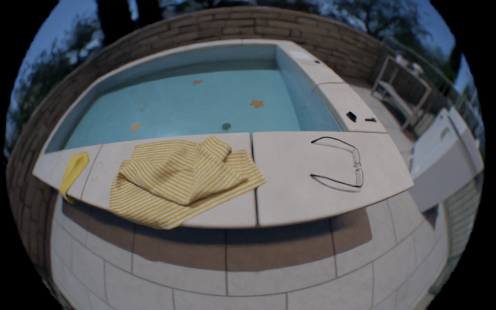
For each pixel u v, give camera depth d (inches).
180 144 14.16
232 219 9.96
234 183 11.30
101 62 52.54
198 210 10.30
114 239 22.53
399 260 15.04
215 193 11.17
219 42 46.42
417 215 20.90
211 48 44.74
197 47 43.69
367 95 62.57
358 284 15.67
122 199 10.39
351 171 11.91
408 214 22.46
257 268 21.99
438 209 17.26
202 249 24.26
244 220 9.91
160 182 11.32
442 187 12.07
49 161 13.00
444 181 11.38
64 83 29.39
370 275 16.08
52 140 20.75
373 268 17.04
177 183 11.51
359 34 48.00
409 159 34.21
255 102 23.85
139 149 14.07
